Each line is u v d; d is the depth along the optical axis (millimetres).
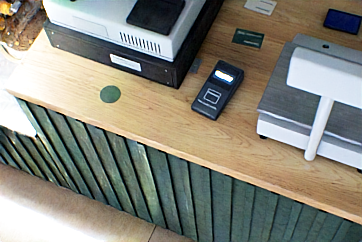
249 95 1560
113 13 1483
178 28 1449
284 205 1540
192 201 1809
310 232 1608
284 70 1467
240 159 1470
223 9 1709
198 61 1620
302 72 1129
